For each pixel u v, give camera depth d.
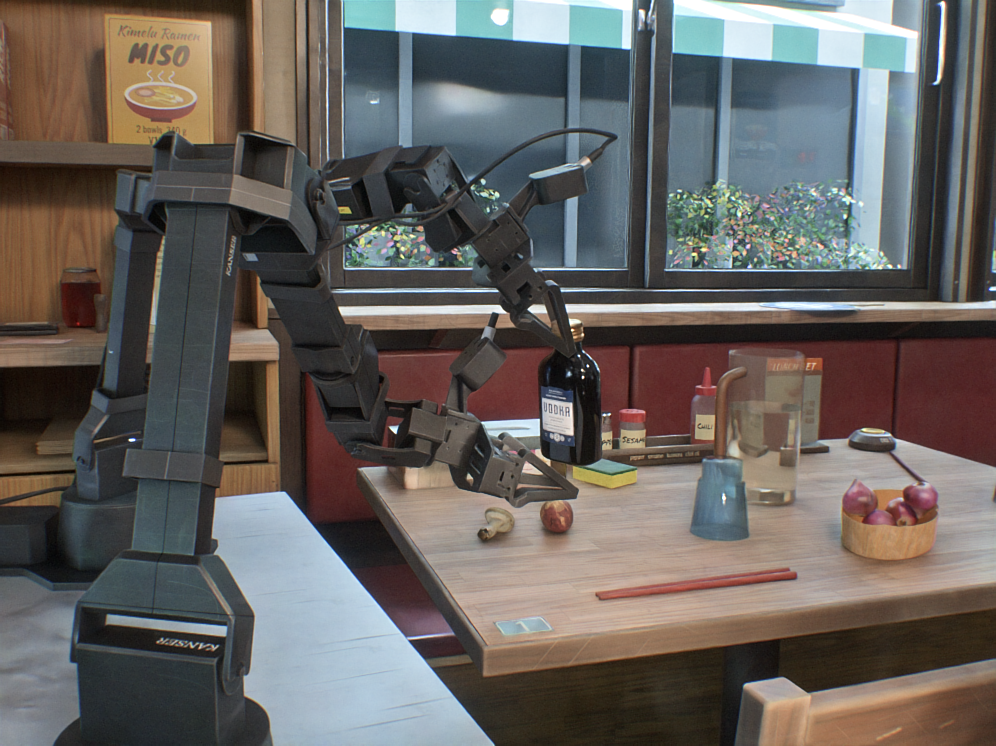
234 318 1.814
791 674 1.770
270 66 1.795
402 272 1.989
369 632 0.924
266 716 0.592
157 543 0.562
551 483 0.978
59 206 1.699
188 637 0.566
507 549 1.123
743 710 0.566
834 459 1.609
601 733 1.665
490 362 0.897
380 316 1.744
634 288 2.122
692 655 1.700
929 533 1.119
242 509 1.333
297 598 1.008
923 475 1.504
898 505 1.200
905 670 1.851
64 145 1.516
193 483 0.562
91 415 1.062
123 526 1.054
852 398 2.212
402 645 0.895
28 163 1.578
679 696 1.703
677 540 1.165
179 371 0.574
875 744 0.586
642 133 2.107
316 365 0.799
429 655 1.534
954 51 2.266
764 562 1.088
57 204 1.697
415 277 1.999
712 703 1.726
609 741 1.672
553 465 1.450
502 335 1.976
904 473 1.516
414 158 0.866
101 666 0.552
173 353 0.576
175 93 1.568
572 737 1.649
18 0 1.637
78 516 1.052
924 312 2.103
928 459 1.616
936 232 2.320
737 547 1.140
